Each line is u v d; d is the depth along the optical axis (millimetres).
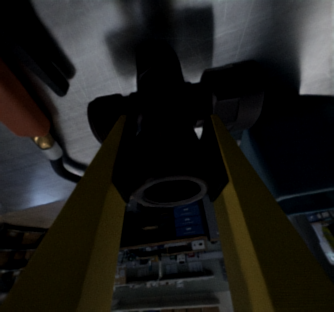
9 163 168
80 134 142
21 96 94
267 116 119
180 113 66
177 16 79
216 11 79
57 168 161
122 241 2499
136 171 50
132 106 68
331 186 77
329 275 3983
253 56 100
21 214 2943
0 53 84
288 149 95
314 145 90
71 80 100
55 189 237
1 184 205
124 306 2488
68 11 73
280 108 121
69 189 242
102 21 77
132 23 79
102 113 69
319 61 107
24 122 102
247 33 88
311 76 117
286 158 92
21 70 92
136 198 54
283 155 94
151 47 84
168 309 2202
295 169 87
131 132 61
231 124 70
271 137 104
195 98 68
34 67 77
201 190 56
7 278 3544
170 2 74
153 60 77
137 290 2620
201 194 59
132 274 2761
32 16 73
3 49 82
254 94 62
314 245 4344
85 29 79
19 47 70
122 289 2691
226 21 82
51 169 187
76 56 89
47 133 119
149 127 56
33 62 76
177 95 67
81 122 130
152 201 63
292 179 85
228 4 77
